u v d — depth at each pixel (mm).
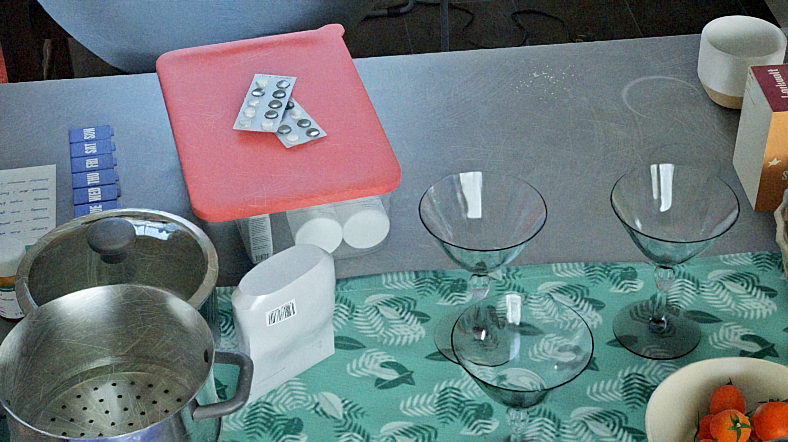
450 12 3500
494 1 3539
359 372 1278
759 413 1155
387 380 1270
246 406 1247
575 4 3525
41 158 1525
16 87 1628
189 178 1345
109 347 1167
